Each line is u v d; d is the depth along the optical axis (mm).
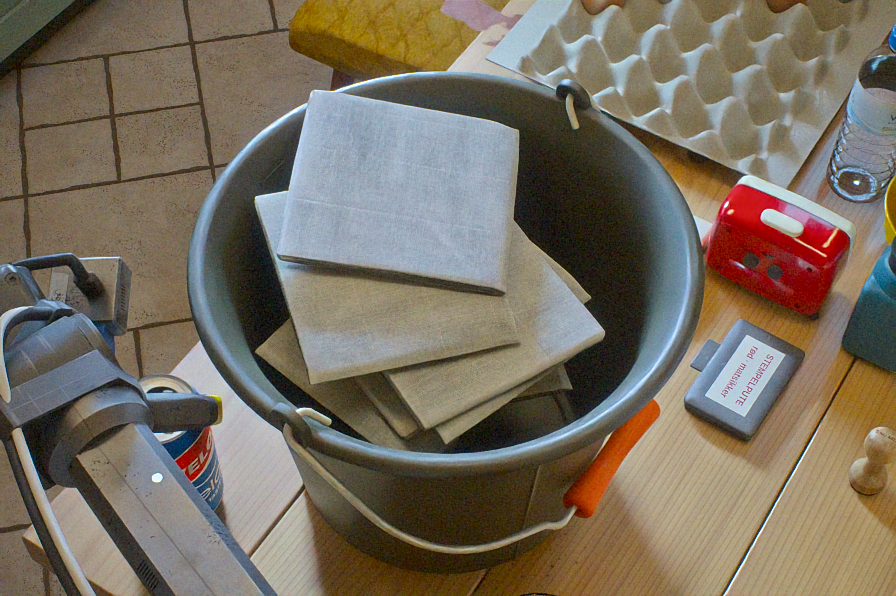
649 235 925
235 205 920
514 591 1004
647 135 1274
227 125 2463
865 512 1044
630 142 944
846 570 1016
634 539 1029
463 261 900
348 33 1956
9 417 650
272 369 990
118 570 1011
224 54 2570
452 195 927
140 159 2413
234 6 2649
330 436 804
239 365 834
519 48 1304
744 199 1121
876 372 1120
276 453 1070
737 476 1062
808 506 1047
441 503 887
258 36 2600
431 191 926
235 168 927
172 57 2564
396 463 794
